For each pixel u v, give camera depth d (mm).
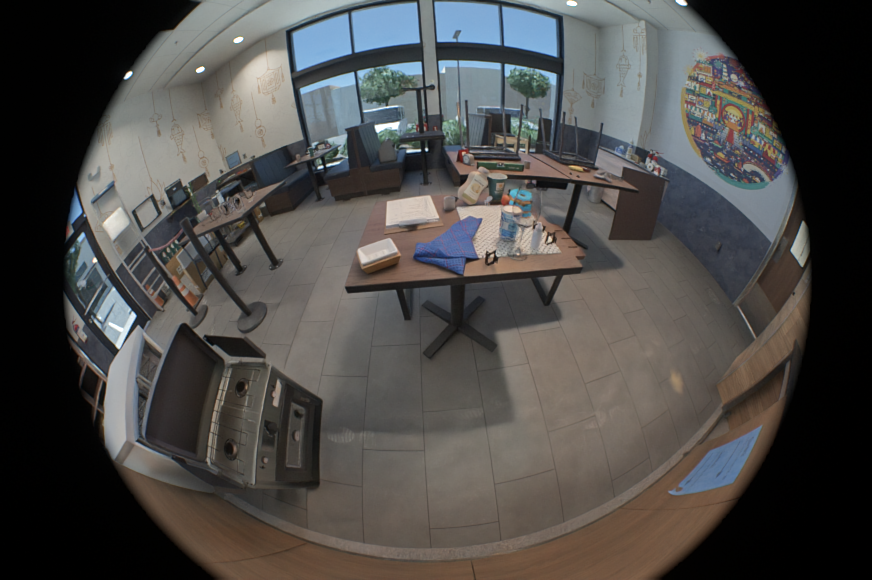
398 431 887
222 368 611
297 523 445
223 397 538
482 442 828
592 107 2761
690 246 1773
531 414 898
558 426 826
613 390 891
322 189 3608
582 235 2012
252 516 370
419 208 931
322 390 1033
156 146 966
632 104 1850
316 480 634
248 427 471
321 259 1926
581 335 1190
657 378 849
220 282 1091
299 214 2842
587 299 1394
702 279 1377
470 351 1197
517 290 1510
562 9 1227
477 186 880
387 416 943
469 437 852
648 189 1577
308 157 2689
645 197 1635
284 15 955
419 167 3789
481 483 680
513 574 199
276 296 1593
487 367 1117
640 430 667
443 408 969
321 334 1314
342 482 673
